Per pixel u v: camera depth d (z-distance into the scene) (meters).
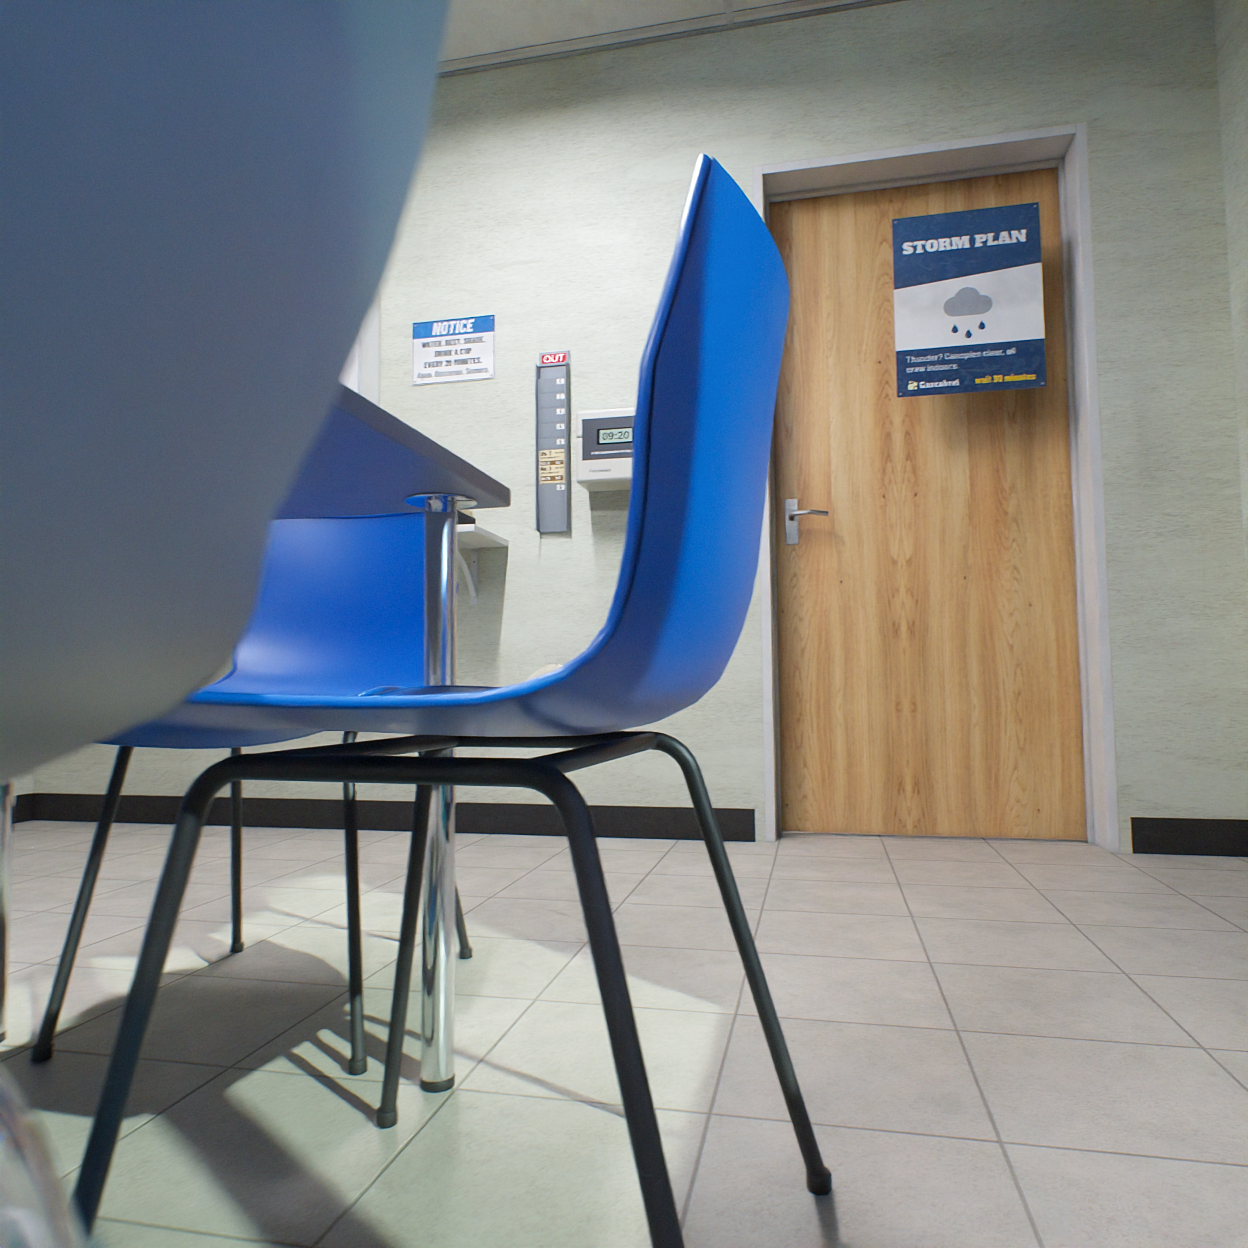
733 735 2.720
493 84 3.044
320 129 0.123
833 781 2.799
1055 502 2.711
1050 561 2.703
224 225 0.105
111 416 0.098
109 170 0.082
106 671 0.130
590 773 2.810
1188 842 2.429
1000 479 2.750
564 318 2.931
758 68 2.843
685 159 2.876
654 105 2.912
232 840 1.562
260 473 0.149
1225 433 2.479
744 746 2.711
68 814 3.218
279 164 0.114
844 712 2.806
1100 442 2.548
